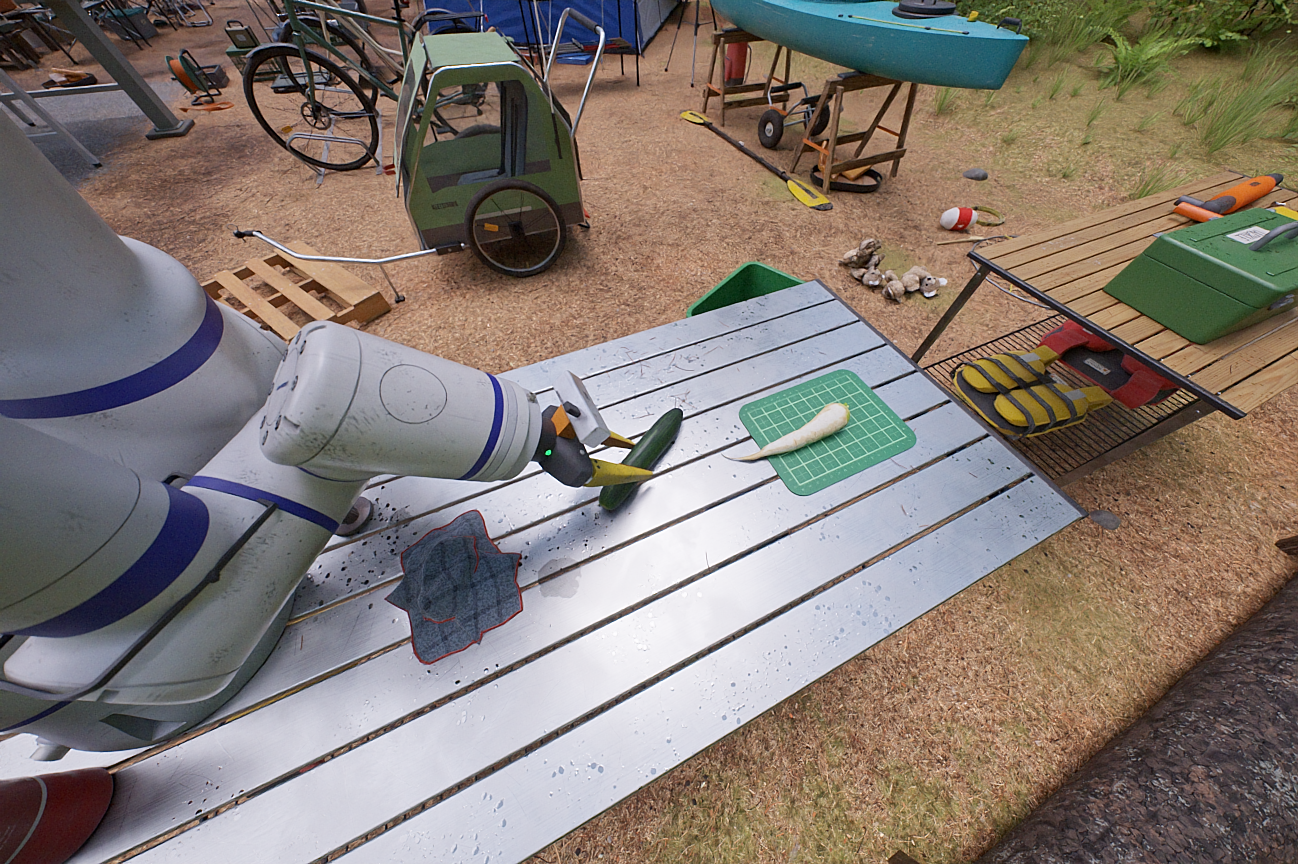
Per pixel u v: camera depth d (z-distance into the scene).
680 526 0.509
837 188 2.687
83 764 0.367
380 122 3.482
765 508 0.524
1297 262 0.689
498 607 0.443
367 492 0.536
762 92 4.080
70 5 2.700
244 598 0.260
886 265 2.160
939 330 1.133
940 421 0.613
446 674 0.411
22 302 0.232
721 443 0.587
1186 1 3.908
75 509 0.185
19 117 3.337
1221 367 0.714
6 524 0.165
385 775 0.363
